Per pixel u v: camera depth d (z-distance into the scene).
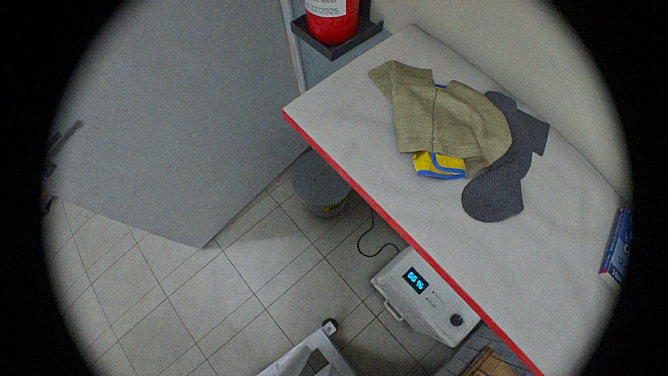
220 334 1.264
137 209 0.878
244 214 1.468
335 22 0.472
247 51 0.812
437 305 0.803
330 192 1.161
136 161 0.756
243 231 1.436
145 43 0.555
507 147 0.349
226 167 1.128
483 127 0.361
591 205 0.348
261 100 1.021
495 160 0.359
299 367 0.777
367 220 1.435
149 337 1.259
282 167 1.511
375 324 1.263
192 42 0.651
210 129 0.917
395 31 0.526
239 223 1.451
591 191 0.356
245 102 0.962
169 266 1.382
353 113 0.409
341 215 1.449
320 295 1.315
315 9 0.453
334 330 1.174
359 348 1.229
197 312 1.300
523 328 0.300
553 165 0.371
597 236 0.333
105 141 0.633
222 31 0.696
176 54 0.639
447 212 0.353
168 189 0.941
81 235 1.453
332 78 0.434
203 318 1.290
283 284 1.338
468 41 0.416
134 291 1.339
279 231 1.430
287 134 1.326
